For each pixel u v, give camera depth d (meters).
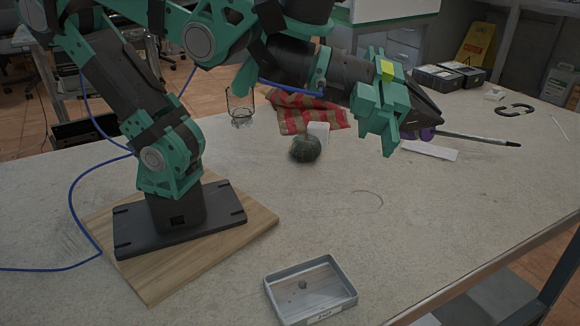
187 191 0.558
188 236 0.568
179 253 0.550
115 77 0.466
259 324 0.465
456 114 0.984
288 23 0.340
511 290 1.187
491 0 2.321
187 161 0.513
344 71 0.377
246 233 0.586
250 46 0.363
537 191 0.694
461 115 0.978
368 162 0.785
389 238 0.592
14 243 0.589
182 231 0.576
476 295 1.172
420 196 0.684
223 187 0.674
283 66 0.374
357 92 0.347
